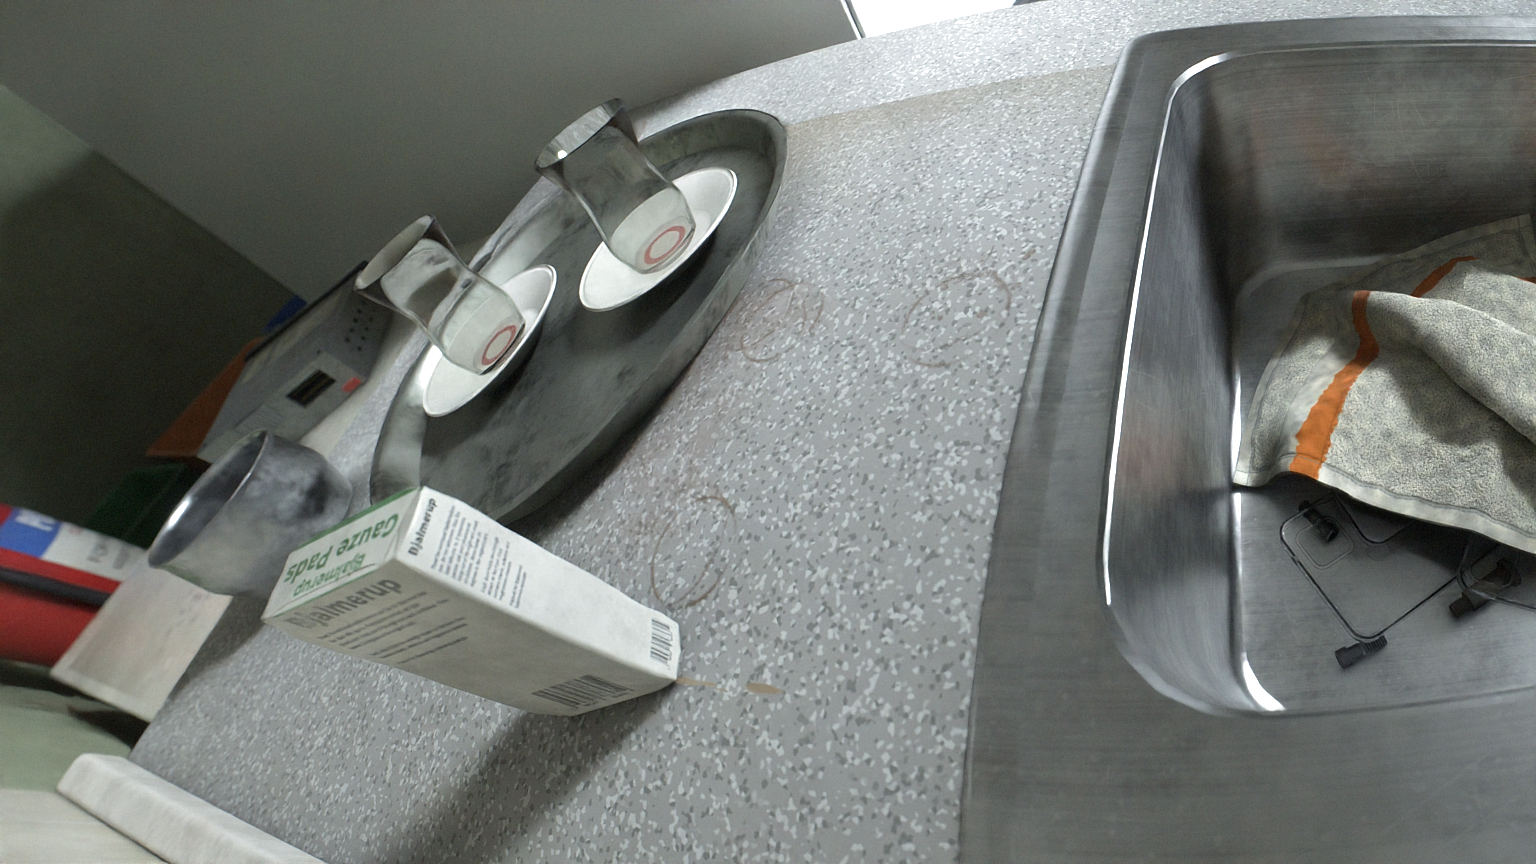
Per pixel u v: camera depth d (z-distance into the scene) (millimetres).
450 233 469
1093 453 213
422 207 427
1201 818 148
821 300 259
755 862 125
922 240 282
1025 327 249
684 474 201
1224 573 349
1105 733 160
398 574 72
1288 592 357
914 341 245
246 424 199
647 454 205
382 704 116
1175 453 289
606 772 129
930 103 359
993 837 139
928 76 382
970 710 162
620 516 187
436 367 204
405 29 291
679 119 386
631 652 136
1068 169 311
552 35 367
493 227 488
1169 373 296
